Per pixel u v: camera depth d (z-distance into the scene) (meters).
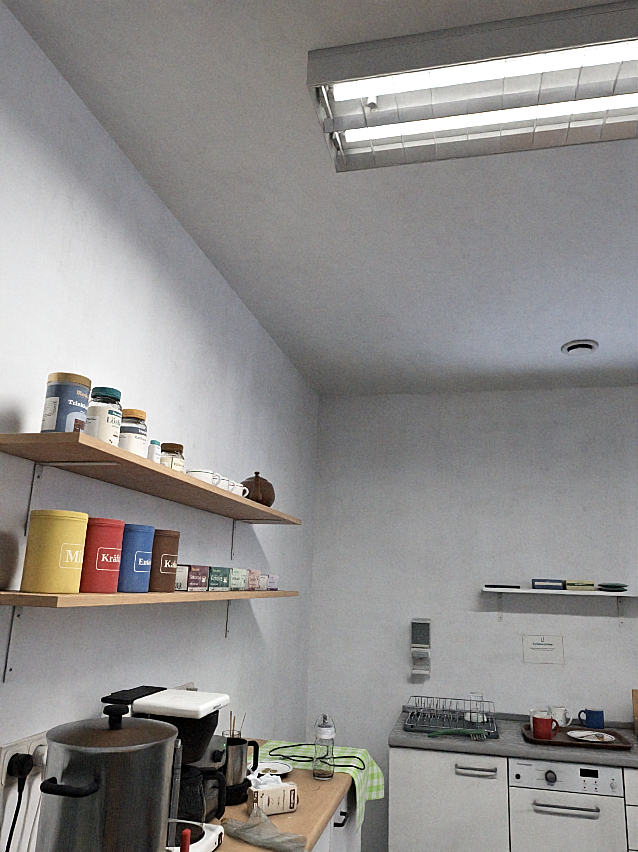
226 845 1.422
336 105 1.446
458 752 2.646
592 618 3.172
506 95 1.342
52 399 1.195
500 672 3.208
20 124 1.276
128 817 0.944
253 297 2.502
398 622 3.383
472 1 1.198
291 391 3.221
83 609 1.451
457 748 2.630
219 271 2.300
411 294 2.427
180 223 1.995
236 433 2.441
